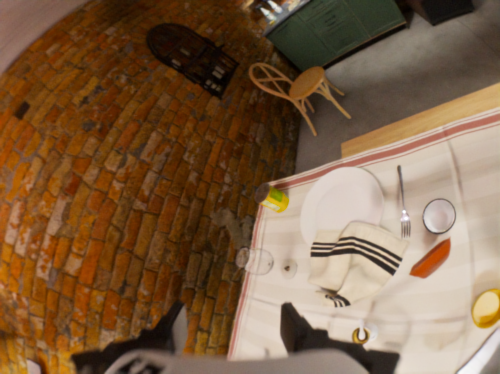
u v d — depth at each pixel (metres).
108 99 0.974
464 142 0.332
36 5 0.359
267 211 0.811
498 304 0.133
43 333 0.407
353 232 0.471
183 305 0.118
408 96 1.280
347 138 1.636
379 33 1.646
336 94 1.992
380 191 0.467
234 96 1.708
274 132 1.954
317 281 0.489
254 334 0.563
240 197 1.515
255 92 1.903
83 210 0.796
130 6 1.124
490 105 0.441
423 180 0.402
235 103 1.693
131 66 1.101
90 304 0.676
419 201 0.393
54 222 0.659
